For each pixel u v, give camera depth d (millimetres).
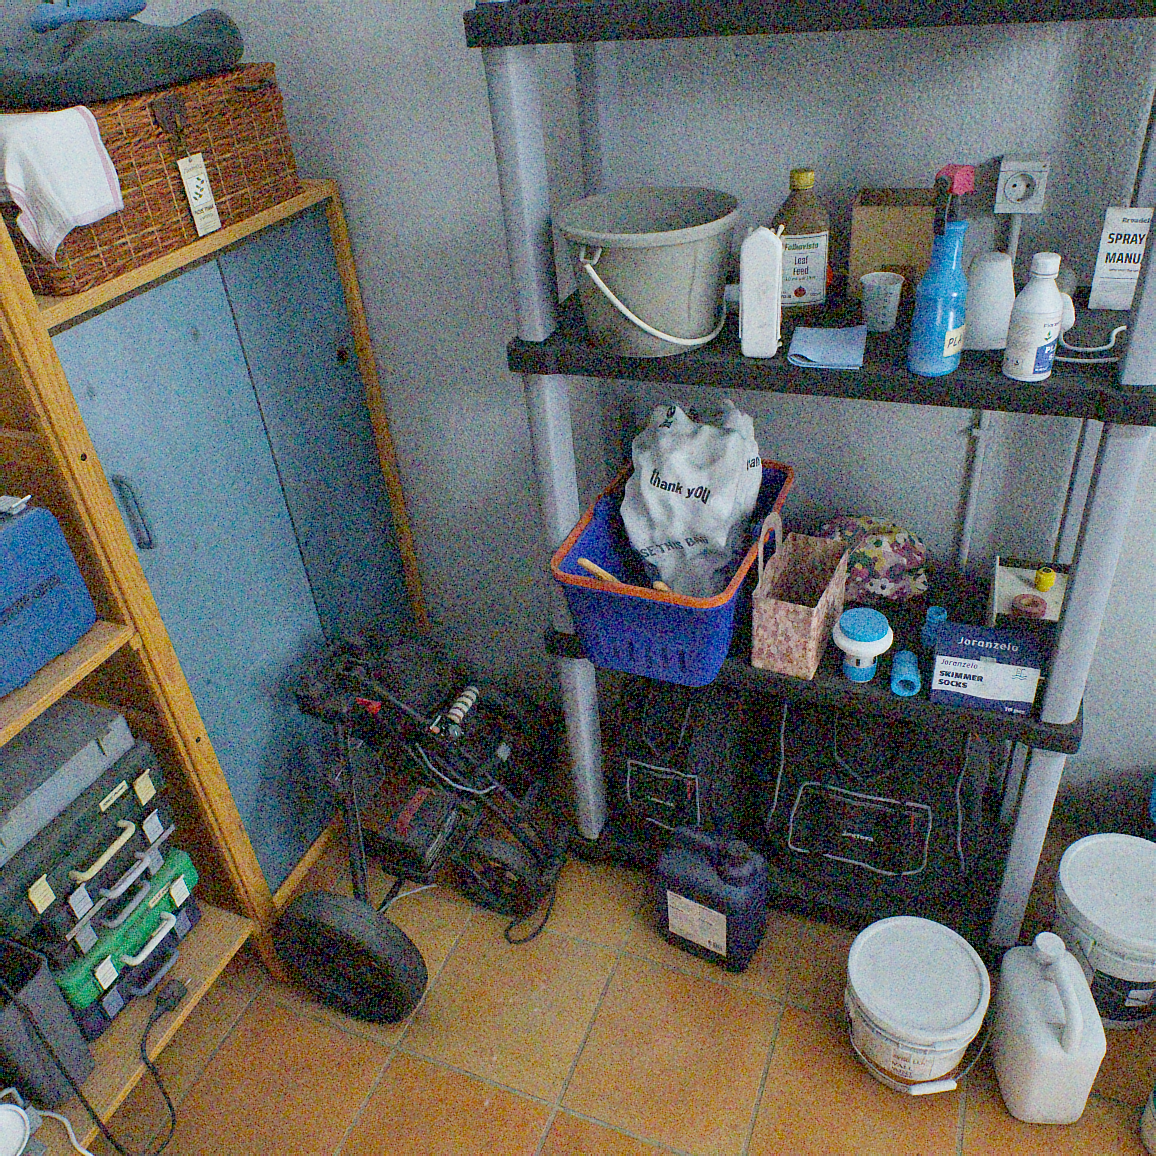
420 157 1864
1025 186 1483
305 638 2081
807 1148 1645
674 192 1499
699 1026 1836
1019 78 1444
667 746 1918
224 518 1802
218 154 1658
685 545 1731
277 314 1879
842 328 1432
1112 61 1391
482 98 1761
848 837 1865
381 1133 1724
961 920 1893
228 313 1734
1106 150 1450
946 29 1446
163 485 1655
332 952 1833
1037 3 1044
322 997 1904
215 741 1869
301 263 1921
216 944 1815
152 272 1559
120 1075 1622
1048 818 1651
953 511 1849
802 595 1829
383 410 2210
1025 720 1548
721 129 1639
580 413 2048
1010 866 1719
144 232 1544
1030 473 1756
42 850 1459
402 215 1950
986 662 1520
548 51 1670
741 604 1729
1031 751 1573
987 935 1853
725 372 1409
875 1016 1607
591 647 1708
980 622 1754
